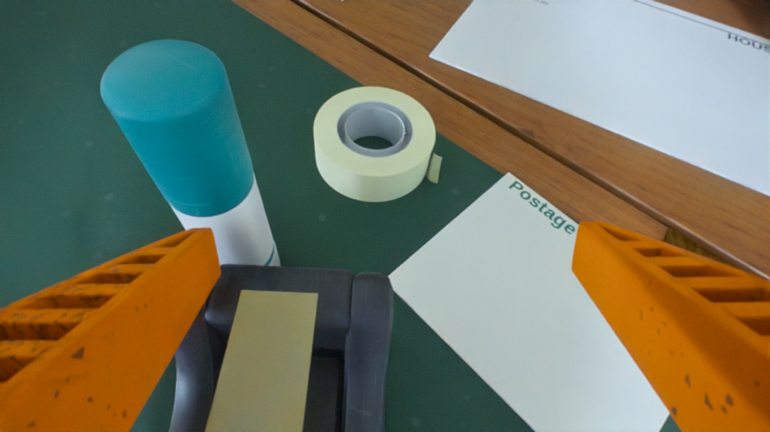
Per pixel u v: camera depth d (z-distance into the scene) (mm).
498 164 207
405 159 178
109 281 77
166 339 77
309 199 187
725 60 262
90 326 59
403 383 148
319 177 194
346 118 196
